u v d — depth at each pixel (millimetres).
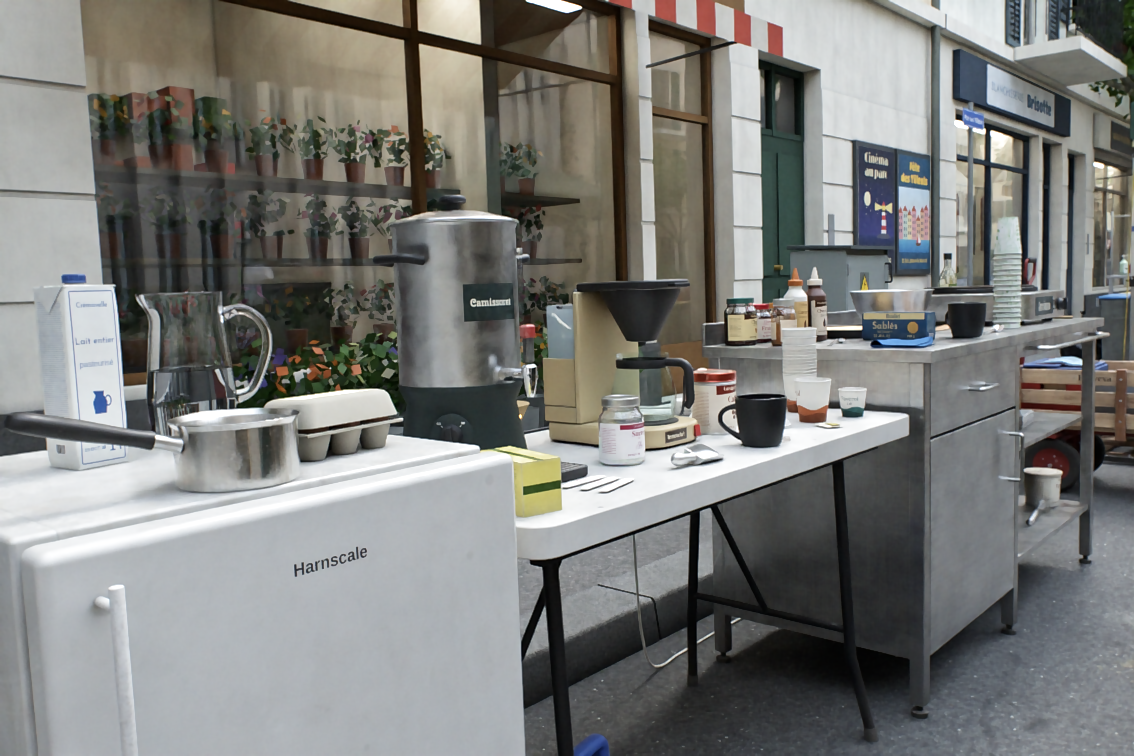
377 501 1009
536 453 1333
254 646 906
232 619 888
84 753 792
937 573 2246
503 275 1545
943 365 2226
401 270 1539
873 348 2226
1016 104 12808
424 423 1545
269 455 983
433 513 1068
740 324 2475
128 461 1179
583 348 1824
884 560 2247
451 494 1087
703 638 2759
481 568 1126
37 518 878
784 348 2176
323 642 964
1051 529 3022
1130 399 4166
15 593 808
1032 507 3313
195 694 863
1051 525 3069
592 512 1285
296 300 5181
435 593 1074
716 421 1902
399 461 1113
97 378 1140
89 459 1134
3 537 816
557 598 1384
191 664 859
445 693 1091
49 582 767
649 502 1373
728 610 2563
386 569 1021
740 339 2478
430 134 6058
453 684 1100
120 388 1167
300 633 944
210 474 963
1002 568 2612
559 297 6824
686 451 1607
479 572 1124
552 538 1223
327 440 1135
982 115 11004
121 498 955
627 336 1809
